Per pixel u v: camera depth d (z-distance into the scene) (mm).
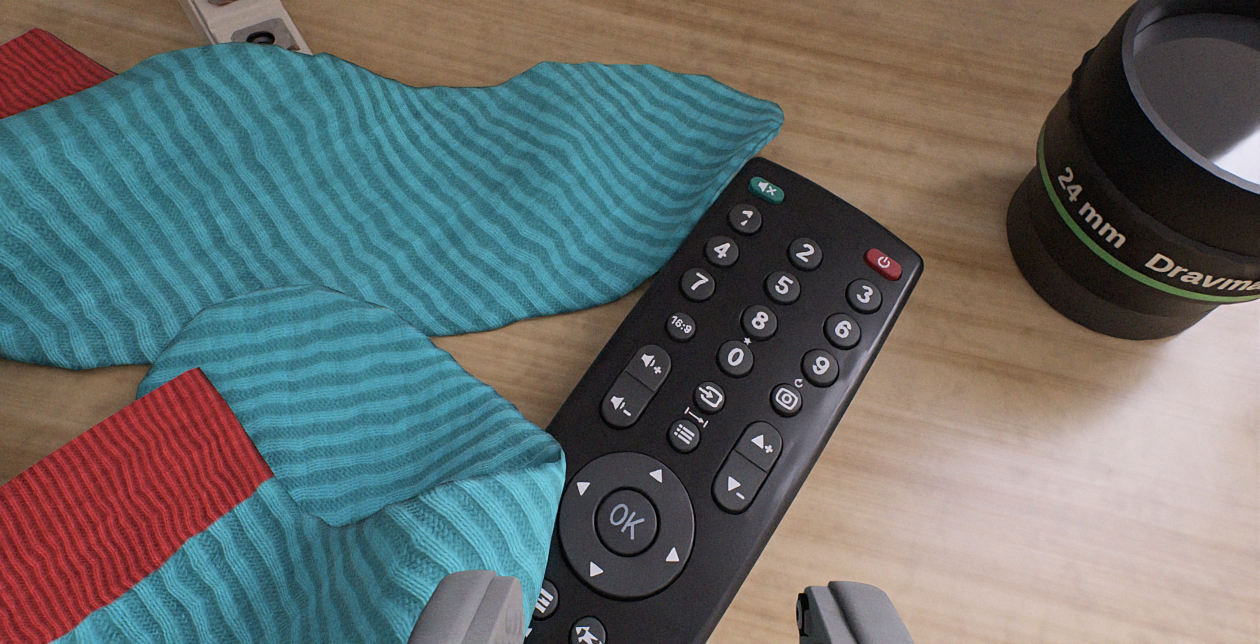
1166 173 201
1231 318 255
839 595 115
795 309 216
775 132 243
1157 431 237
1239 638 215
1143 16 217
